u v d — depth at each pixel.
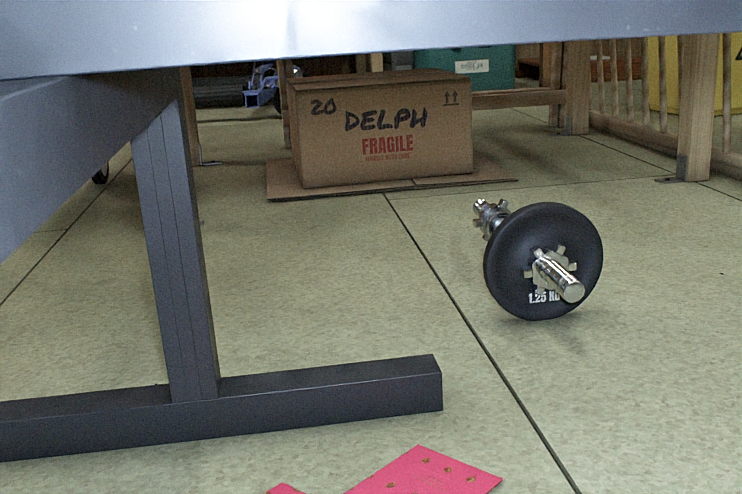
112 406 0.635
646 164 1.589
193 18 0.263
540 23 0.281
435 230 1.212
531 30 0.281
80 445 0.635
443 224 1.242
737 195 1.314
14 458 0.631
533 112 2.393
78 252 1.208
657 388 0.690
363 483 0.570
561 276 0.769
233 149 2.046
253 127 2.419
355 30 0.272
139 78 0.406
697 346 0.766
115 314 0.942
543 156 1.725
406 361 0.687
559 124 2.091
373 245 1.154
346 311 0.910
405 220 1.278
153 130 0.563
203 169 1.803
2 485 0.598
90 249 1.220
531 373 0.733
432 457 0.602
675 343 0.776
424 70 1.680
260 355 0.806
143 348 0.840
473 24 0.277
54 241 1.278
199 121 2.638
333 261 1.092
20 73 0.260
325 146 1.476
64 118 0.253
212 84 2.898
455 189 1.468
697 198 1.309
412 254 1.103
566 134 1.966
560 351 0.775
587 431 0.629
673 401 0.666
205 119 2.680
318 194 1.453
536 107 2.498
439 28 0.276
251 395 0.644
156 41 0.263
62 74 0.262
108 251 1.203
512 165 1.650
